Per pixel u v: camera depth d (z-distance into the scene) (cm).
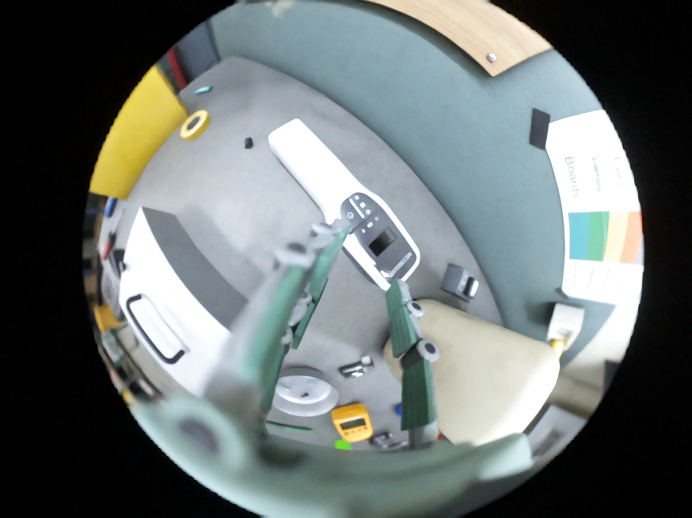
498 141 10.2
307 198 19.0
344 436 18.1
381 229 16.0
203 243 14.5
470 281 22.5
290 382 18.6
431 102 11.8
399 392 25.6
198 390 7.4
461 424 5.8
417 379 5.9
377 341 23.0
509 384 5.4
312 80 15.9
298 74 15.1
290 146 12.3
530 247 15.9
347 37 6.7
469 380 8.4
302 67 13.3
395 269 16.8
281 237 18.2
